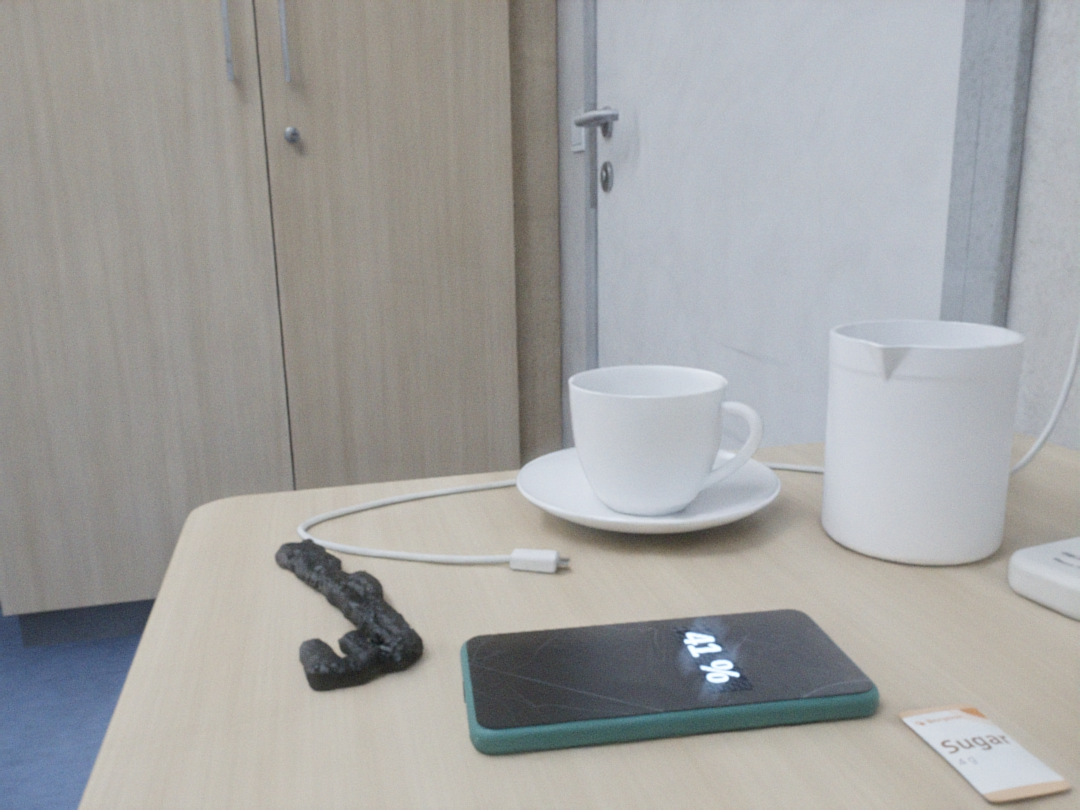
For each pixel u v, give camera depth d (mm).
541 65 1933
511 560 452
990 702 329
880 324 505
